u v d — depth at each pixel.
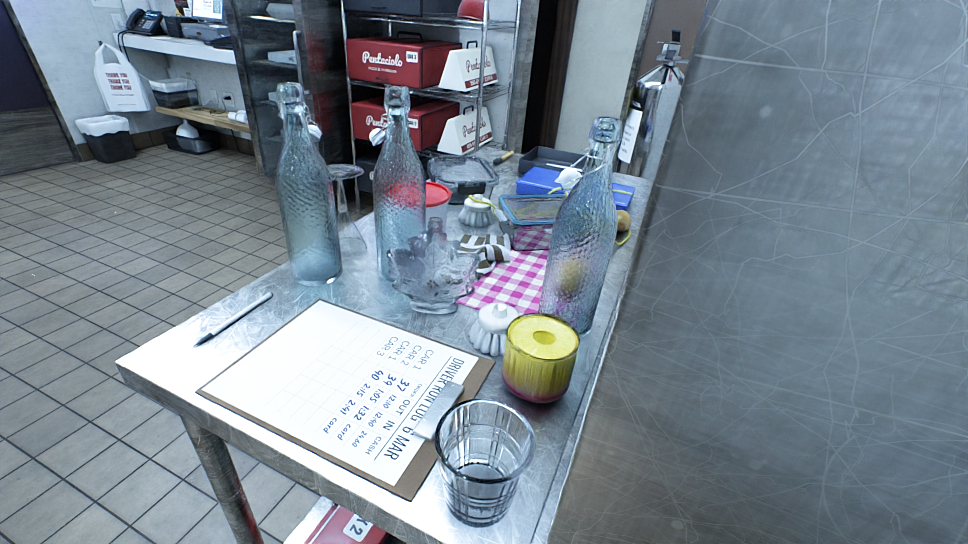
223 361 0.582
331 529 0.998
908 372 0.078
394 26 2.860
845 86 0.064
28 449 1.429
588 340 0.666
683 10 3.113
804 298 0.079
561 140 3.836
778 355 0.086
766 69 0.067
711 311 0.088
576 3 3.285
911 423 0.082
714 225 0.080
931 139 0.063
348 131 2.864
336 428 0.500
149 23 3.536
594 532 0.138
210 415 0.510
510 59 2.647
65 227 2.666
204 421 0.528
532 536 0.379
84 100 3.499
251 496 1.338
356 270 0.792
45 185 3.159
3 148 3.178
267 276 0.758
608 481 0.124
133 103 3.650
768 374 0.089
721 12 0.066
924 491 0.087
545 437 0.512
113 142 3.574
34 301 2.059
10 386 1.637
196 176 3.488
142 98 3.665
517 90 2.703
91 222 2.740
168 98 3.720
